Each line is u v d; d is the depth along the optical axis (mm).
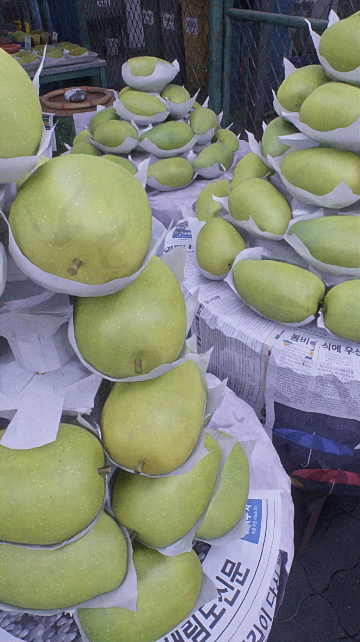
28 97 267
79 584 394
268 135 815
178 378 424
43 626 503
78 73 2825
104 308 353
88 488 357
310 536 1162
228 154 1356
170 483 441
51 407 390
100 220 284
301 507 1019
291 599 1142
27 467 351
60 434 374
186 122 1438
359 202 769
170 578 460
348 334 672
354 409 697
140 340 353
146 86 1335
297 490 988
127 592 408
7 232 344
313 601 1137
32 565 392
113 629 437
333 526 1281
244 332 728
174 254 450
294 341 707
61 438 371
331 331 694
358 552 1224
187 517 438
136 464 399
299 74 748
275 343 704
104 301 356
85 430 396
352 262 673
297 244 689
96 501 363
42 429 370
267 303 707
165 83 1337
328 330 681
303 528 1108
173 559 472
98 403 455
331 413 720
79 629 457
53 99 2656
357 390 664
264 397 777
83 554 400
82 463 363
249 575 535
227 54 2013
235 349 748
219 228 814
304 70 753
